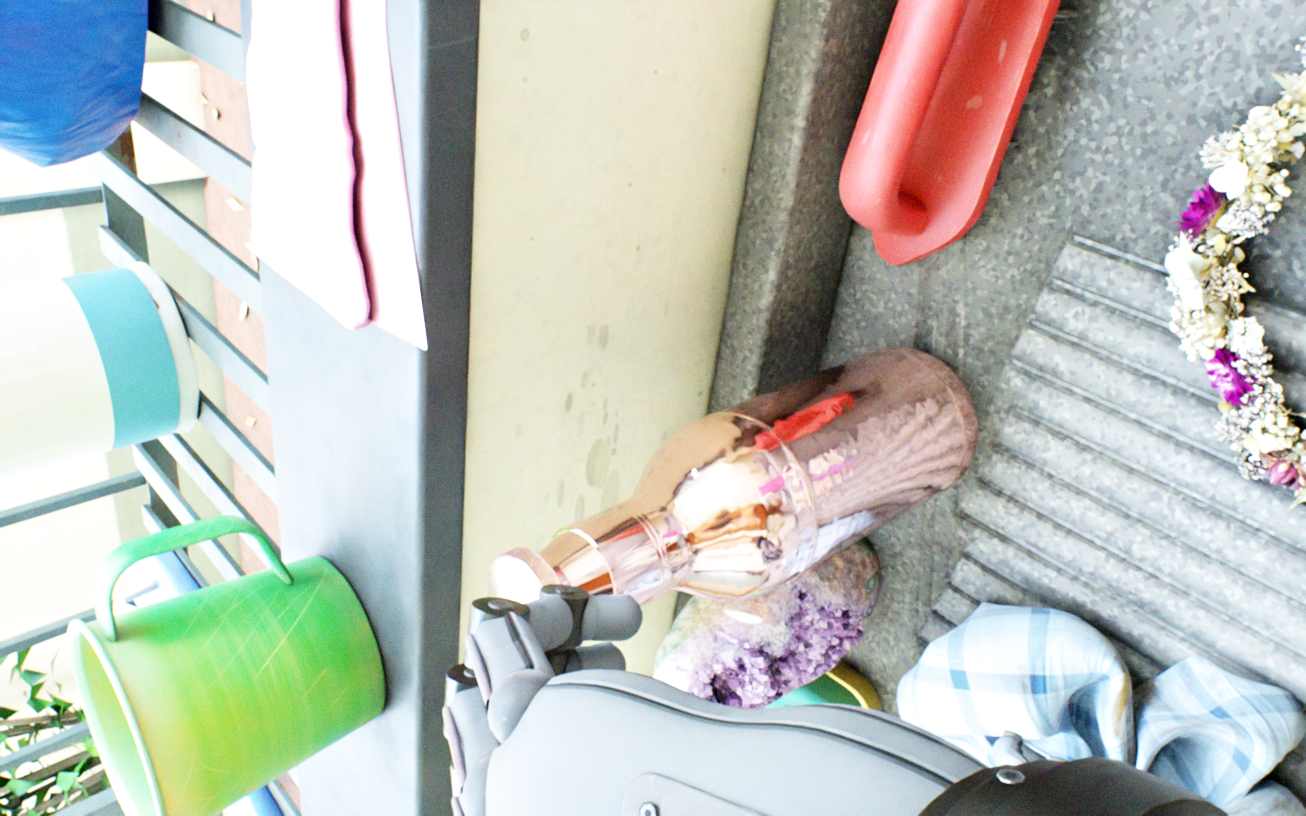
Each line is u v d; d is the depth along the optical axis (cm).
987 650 48.5
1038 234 46.0
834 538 43.1
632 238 46.8
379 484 45.6
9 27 45.9
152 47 276.1
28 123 49.0
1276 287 39.5
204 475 65.7
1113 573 47.6
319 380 47.6
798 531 40.9
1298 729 42.9
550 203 42.5
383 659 50.7
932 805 13.2
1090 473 47.2
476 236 40.6
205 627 46.7
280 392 51.6
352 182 38.5
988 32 41.6
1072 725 50.2
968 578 53.8
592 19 39.8
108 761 51.0
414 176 36.5
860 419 44.6
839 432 43.6
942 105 43.9
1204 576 44.5
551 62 39.4
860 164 42.1
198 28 47.8
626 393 51.4
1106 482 46.7
